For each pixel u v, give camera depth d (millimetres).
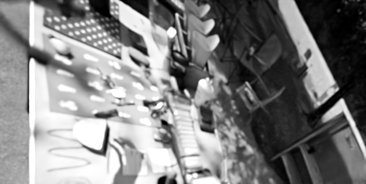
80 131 430
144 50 686
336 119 1560
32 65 422
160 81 451
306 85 7474
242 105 2380
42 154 384
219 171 749
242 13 3897
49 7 237
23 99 785
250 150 2133
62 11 254
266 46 2217
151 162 563
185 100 421
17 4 886
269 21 6088
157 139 599
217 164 780
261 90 3138
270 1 6886
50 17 484
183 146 418
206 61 748
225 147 1779
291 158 2443
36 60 206
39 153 381
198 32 674
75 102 463
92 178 436
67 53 479
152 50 735
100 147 449
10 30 190
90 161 445
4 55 787
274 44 2117
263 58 2268
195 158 435
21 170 710
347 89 4462
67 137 426
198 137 748
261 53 2283
